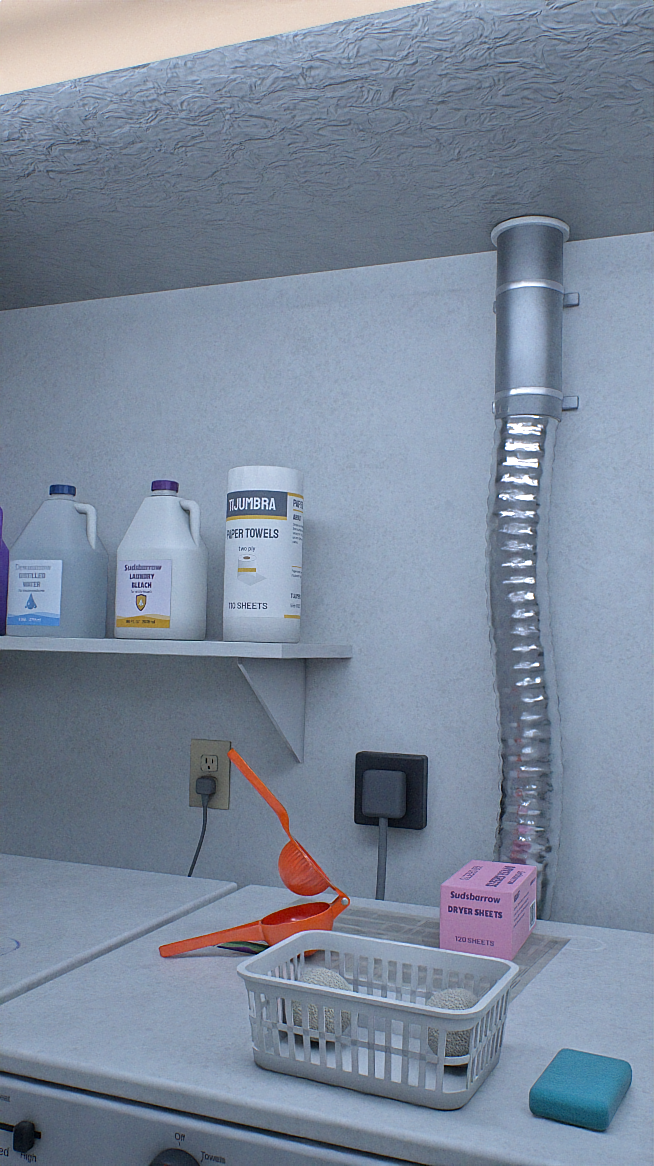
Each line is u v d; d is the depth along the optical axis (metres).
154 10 0.987
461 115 1.277
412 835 1.693
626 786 1.572
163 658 1.892
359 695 1.744
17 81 1.119
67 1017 1.057
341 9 0.978
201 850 1.835
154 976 1.193
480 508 1.688
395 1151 0.827
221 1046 0.992
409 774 1.666
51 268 1.843
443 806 1.677
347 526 1.774
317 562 1.790
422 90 1.222
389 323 1.771
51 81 1.123
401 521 1.738
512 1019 1.083
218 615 1.856
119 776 1.909
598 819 1.584
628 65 1.159
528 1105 0.880
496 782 1.647
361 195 1.512
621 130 1.304
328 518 1.788
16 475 2.047
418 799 1.657
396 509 1.743
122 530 1.945
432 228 1.625
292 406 1.830
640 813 1.562
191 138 1.353
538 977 1.223
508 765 1.543
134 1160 0.909
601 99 1.232
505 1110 0.869
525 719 1.530
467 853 1.657
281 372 1.842
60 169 1.452
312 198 1.526
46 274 1.874
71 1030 1.023
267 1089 0.899
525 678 1.537
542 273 1.568
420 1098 0.870
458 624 1.689
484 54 1.145
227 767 1.822
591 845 1.586
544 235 1.572
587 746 1.598
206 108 1.275
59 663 1.977
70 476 1.998
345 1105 0.872
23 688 2.004
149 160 1.418
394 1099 0.884
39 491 2.023
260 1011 0.936
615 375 1.622
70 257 1.787
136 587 1.675
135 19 1.002
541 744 1.527
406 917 1.477
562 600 1.628
